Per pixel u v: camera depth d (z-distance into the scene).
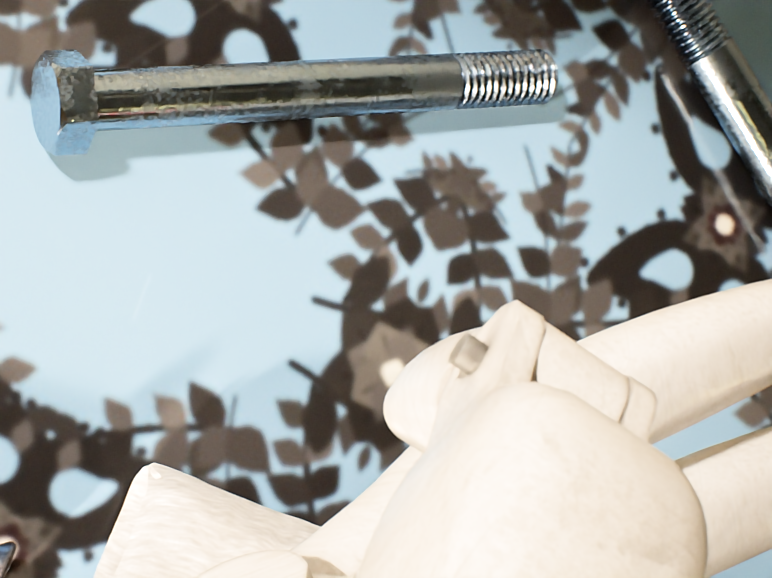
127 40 0.497
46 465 0.478
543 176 0.536
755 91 0.545
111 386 0.486
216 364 0.496
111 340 0.487
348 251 0.513
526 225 0.533
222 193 0.502
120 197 0.492
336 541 0.206
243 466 0.496
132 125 0.481
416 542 0.142
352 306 0.512
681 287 0.548
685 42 0.545
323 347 0.507
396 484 0.214
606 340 0.226
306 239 0.509
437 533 0.139
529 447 0.139
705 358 0.223
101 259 0.489
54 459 0.479
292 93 0.493
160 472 0.479
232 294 0.500
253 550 0.476
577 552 0.134
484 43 0.534
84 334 0.485
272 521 0.481
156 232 0.494
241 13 0.509
